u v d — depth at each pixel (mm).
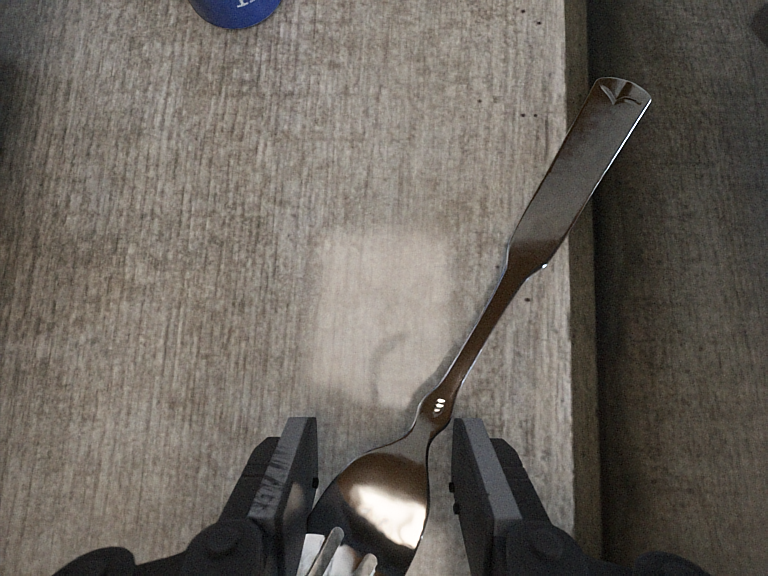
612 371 124
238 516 81
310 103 136
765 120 133
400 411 123
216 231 131
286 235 130
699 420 122
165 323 127
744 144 132
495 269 128
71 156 134
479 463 91
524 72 137
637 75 136
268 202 132
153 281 129
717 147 132
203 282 128
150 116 136
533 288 127
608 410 122
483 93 136
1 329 127
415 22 139
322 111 135
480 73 137
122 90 137
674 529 118
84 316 127
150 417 123
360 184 132
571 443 121
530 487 89
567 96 135
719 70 136
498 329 126
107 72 138
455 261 128
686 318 125
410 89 136
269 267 129
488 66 137
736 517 118
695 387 123
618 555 117
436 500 119
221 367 125
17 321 127
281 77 137
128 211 132
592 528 118
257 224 131
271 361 125
